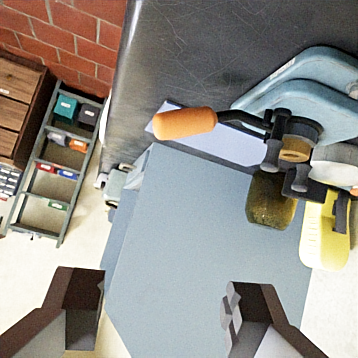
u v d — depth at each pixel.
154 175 0.518
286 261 0.571
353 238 0.518
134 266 0.498
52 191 2.894
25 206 2.817
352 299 0.485
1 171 2.697
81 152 2.989
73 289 0.089
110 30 1.724
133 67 0.288
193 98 0.317
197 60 0.247
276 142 0.227
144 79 0.305
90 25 1.730
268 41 0.202
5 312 2.717
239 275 0.544
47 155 2.906
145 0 0.197
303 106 0.221
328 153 0.322
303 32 0.186
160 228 0.514
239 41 0.210
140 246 0.503
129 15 0.221
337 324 0.496
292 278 0.571
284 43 0.200
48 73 2.527
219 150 0.454
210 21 0.199
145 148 0.588
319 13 0.169
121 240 0.840
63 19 1.747
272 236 0.567
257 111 0.251
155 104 0.361
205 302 0.525
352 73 0.194
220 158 0.511
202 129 0.227
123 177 0.900
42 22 1.838
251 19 0.187
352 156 0.315
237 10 0.183
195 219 0.531
